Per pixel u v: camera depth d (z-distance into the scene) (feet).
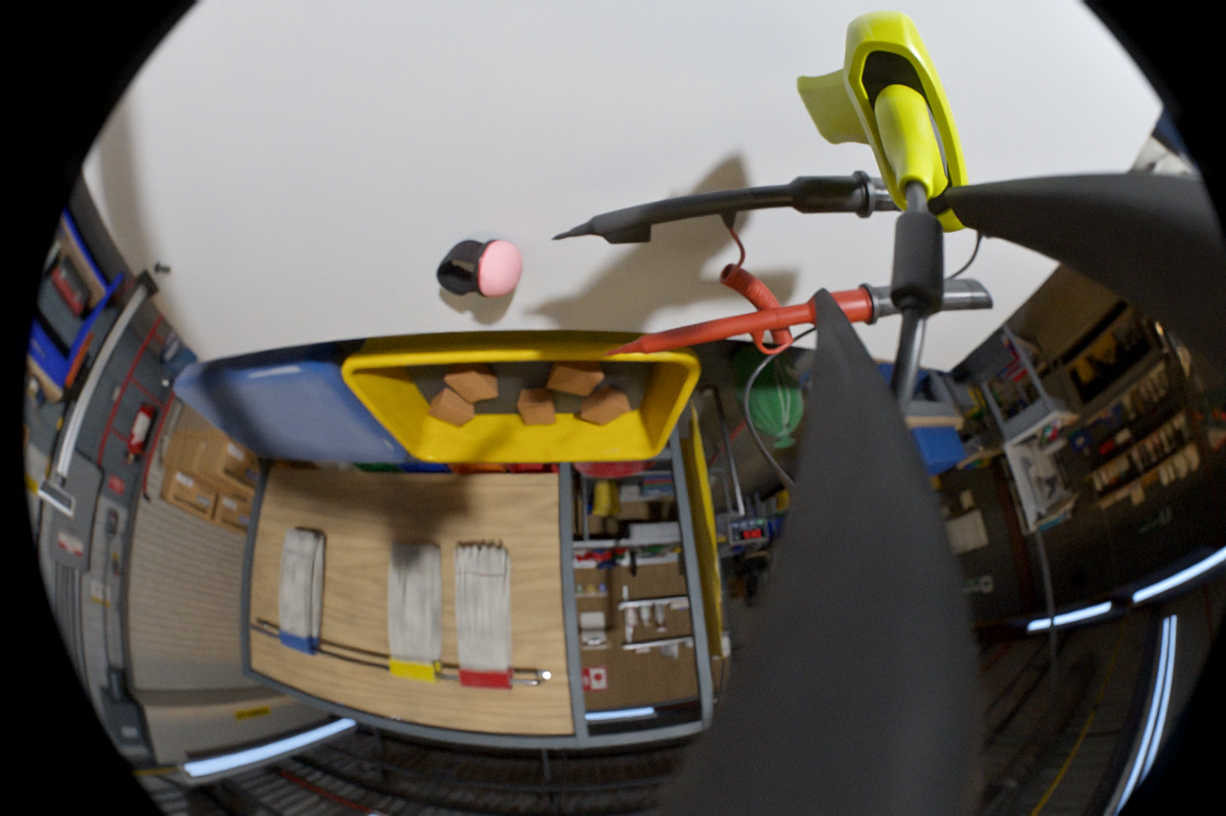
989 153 0.672
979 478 12.620
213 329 1.000
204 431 2.735
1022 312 5.095
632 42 0.585
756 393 5.490
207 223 0.523
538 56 0.592
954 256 1.256
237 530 3.758
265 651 2.103
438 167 0.854
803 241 1.296
